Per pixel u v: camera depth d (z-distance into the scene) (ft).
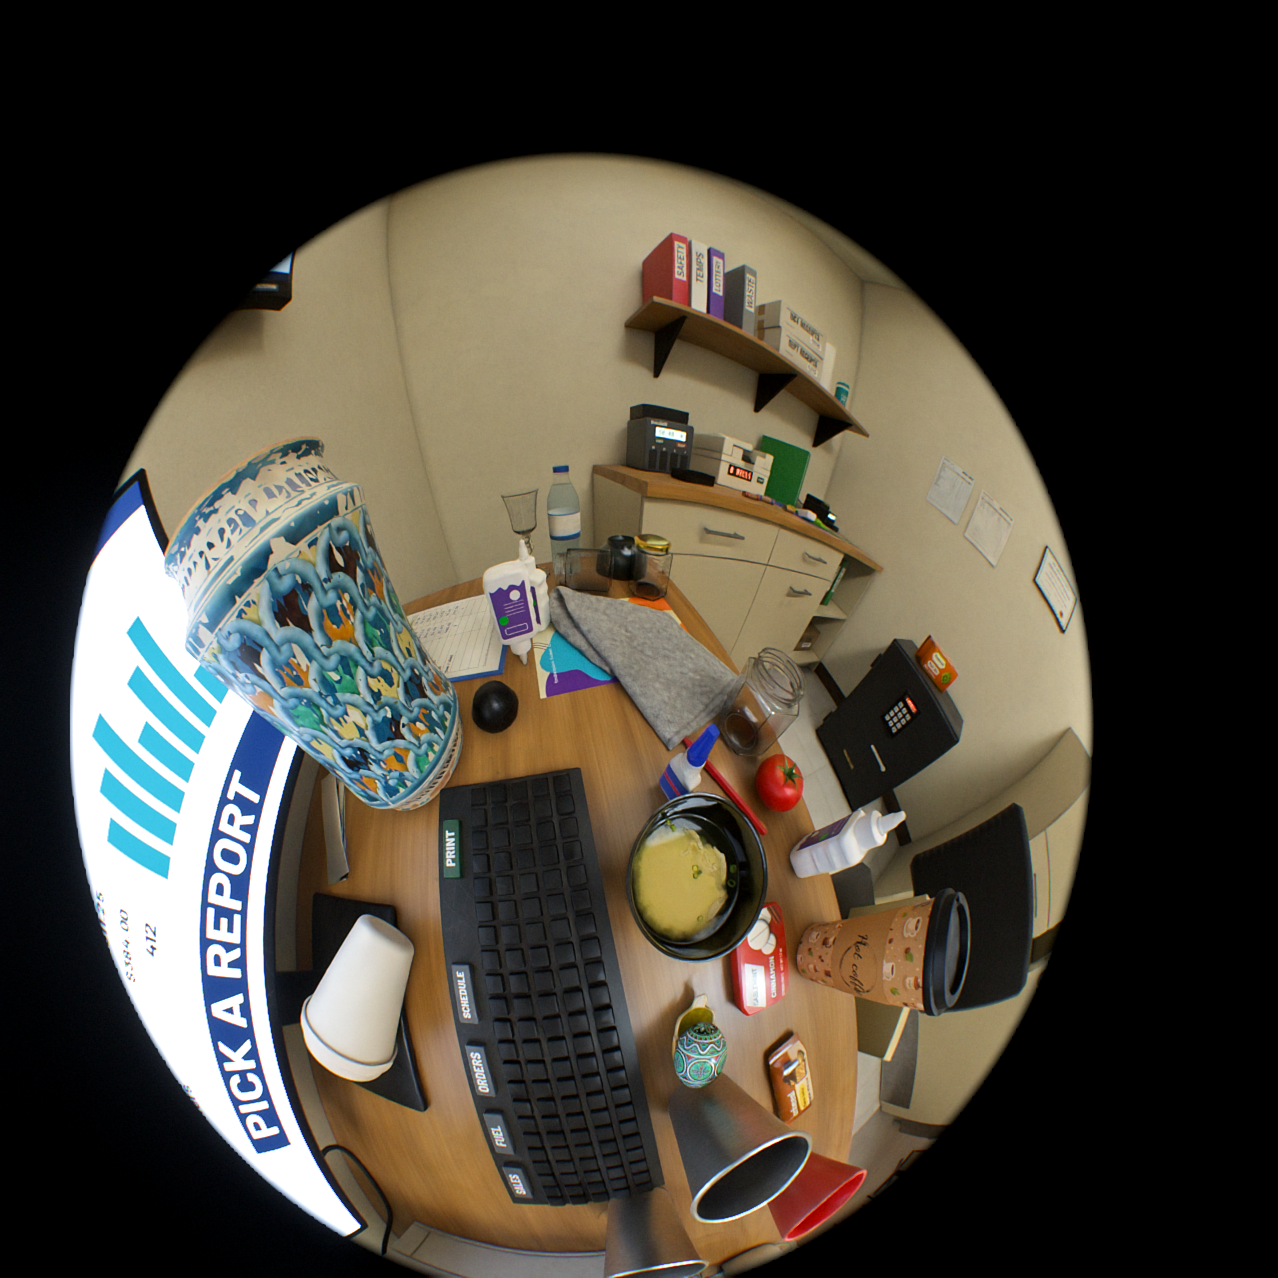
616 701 0.980
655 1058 0.355
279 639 0.208
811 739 3.494
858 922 0.290
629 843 0.710
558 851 0.658
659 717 0.870
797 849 0.585
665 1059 0.349
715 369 1.265
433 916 0.584
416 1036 0.354
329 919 0.473
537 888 0.587
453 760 0.830
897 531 1.317
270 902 0.239
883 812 2.491
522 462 2.375
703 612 2.697
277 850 0.321
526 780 0.767
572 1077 0.307
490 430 1.910
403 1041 0.314
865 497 1.642
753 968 0.419
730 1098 0.170
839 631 3.353
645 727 0.915
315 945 0.402
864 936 0.239
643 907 0.535
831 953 0.312
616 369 1.448
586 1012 0.418
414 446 1.630
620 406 1.884
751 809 0.727
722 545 1.994
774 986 0.372
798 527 1.680
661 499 1.624
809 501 2.421
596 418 2.014
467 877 0.602
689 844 0.608
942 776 1.240
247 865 0.204
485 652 1.150
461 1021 0.365
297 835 0.631
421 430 1.593
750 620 2.875
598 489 2.640
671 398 1.749
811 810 2.842
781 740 3.532
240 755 0.250
